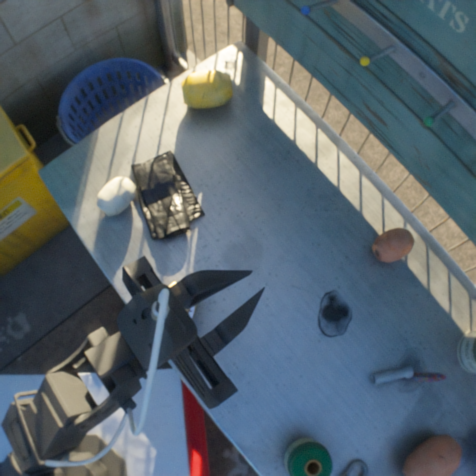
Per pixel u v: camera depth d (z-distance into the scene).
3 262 1.637
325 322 0.841
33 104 1.687
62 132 1.540
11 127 1.251
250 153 0.952
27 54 1.455
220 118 0.978
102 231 0.888
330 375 0.809
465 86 0.597
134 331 0.287
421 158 0.801
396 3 0.599
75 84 1.637
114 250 0.876
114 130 0.963
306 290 0.860
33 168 1.326
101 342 0.332
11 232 1.513
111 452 0.817
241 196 0.919
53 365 1.625
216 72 0.918
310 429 0.776
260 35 1.033
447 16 0.536
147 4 1.671
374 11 0.651
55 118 1.856
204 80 0.905
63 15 1.426
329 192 0.927
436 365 0.816
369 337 0.833
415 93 0.702
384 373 0.792
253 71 1.023
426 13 0.565
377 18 0.656
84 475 0.735
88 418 0.311
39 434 0.316
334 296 0.857
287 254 0.882
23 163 1.250
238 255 0.879
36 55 1.491
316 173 0.940
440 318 0.847
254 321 0.839
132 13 1.658
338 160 0.952
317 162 0.949
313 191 0.927
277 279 0.866
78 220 0.894
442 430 0.775
